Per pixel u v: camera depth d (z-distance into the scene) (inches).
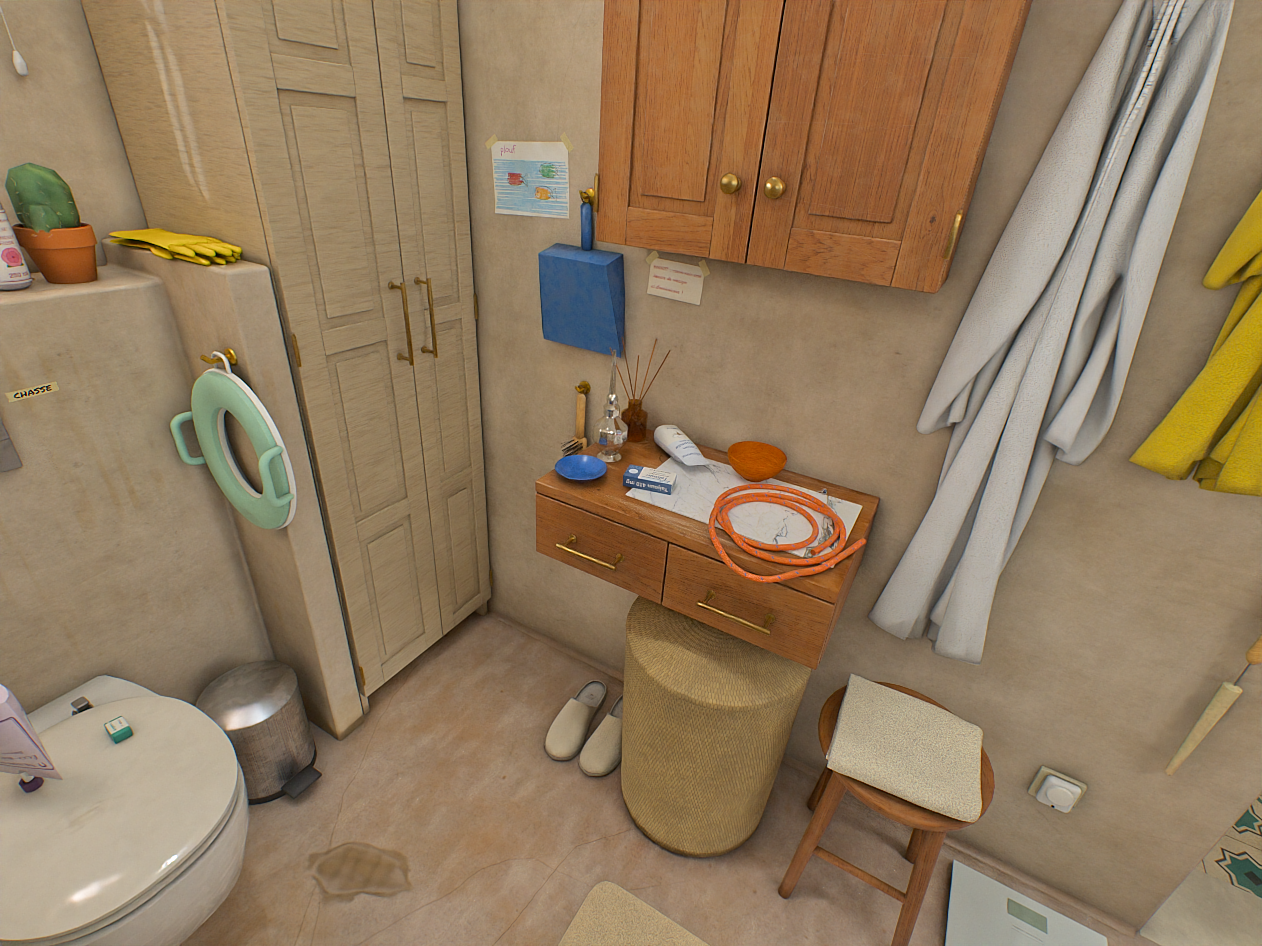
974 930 50.94
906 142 33.48
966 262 39.82
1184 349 36.13
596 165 49.93
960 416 40.82
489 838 55.85
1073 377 36.88
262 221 42.65
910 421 45.43
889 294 42.81
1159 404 37.71
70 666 47.54
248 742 53.59
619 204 43.10
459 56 51.68
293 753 57.51
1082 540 42.78
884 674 55.07
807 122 35.38
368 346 52.47
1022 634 47.44
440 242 55.75
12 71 41.28
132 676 51.81
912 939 50.95
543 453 65.63
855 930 51.24
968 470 41.27
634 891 52.73
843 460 49.18
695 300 50.10
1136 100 30.56
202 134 42.04
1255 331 31.86
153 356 46.29
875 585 52.08
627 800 57.92
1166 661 43.13
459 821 57.03
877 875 55.28
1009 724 50.91
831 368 46.81
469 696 69.62
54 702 47.06
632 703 51.29
